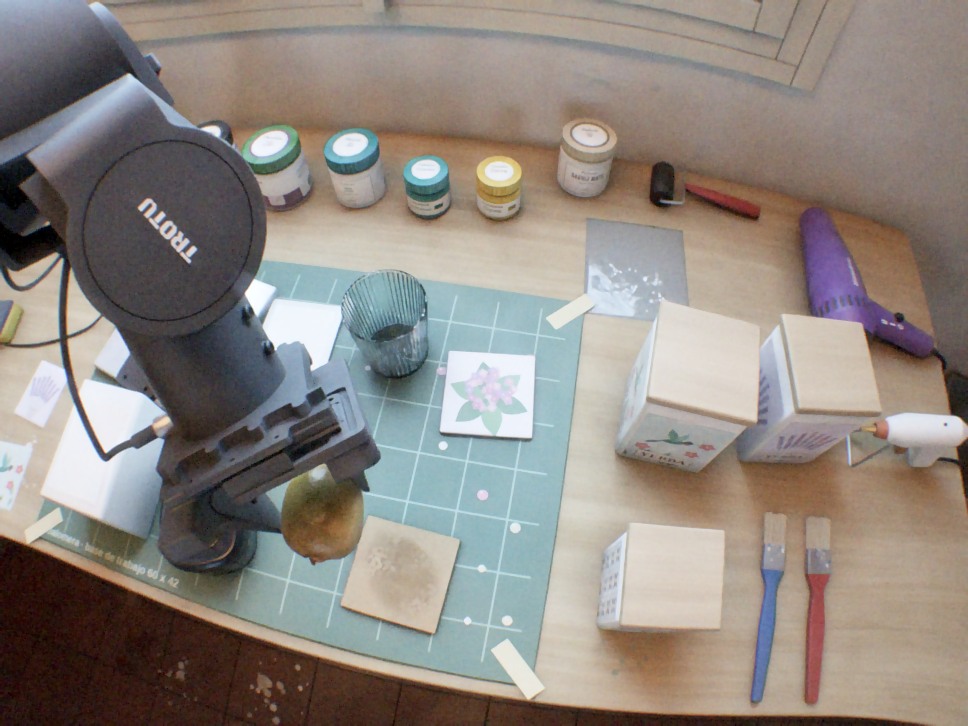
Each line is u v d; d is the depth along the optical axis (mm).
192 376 201
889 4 478
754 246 709
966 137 584
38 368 624
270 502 312
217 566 476
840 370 458
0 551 1215
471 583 517
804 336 474
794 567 518
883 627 479
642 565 415
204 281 140
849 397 445
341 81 746
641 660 483
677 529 427
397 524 537
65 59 146
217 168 135
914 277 695
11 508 535
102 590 1199
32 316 665
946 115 567
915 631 474
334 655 485
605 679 476
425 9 612
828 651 473
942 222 716
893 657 464
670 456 544
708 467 571
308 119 820
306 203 740
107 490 456
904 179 673
